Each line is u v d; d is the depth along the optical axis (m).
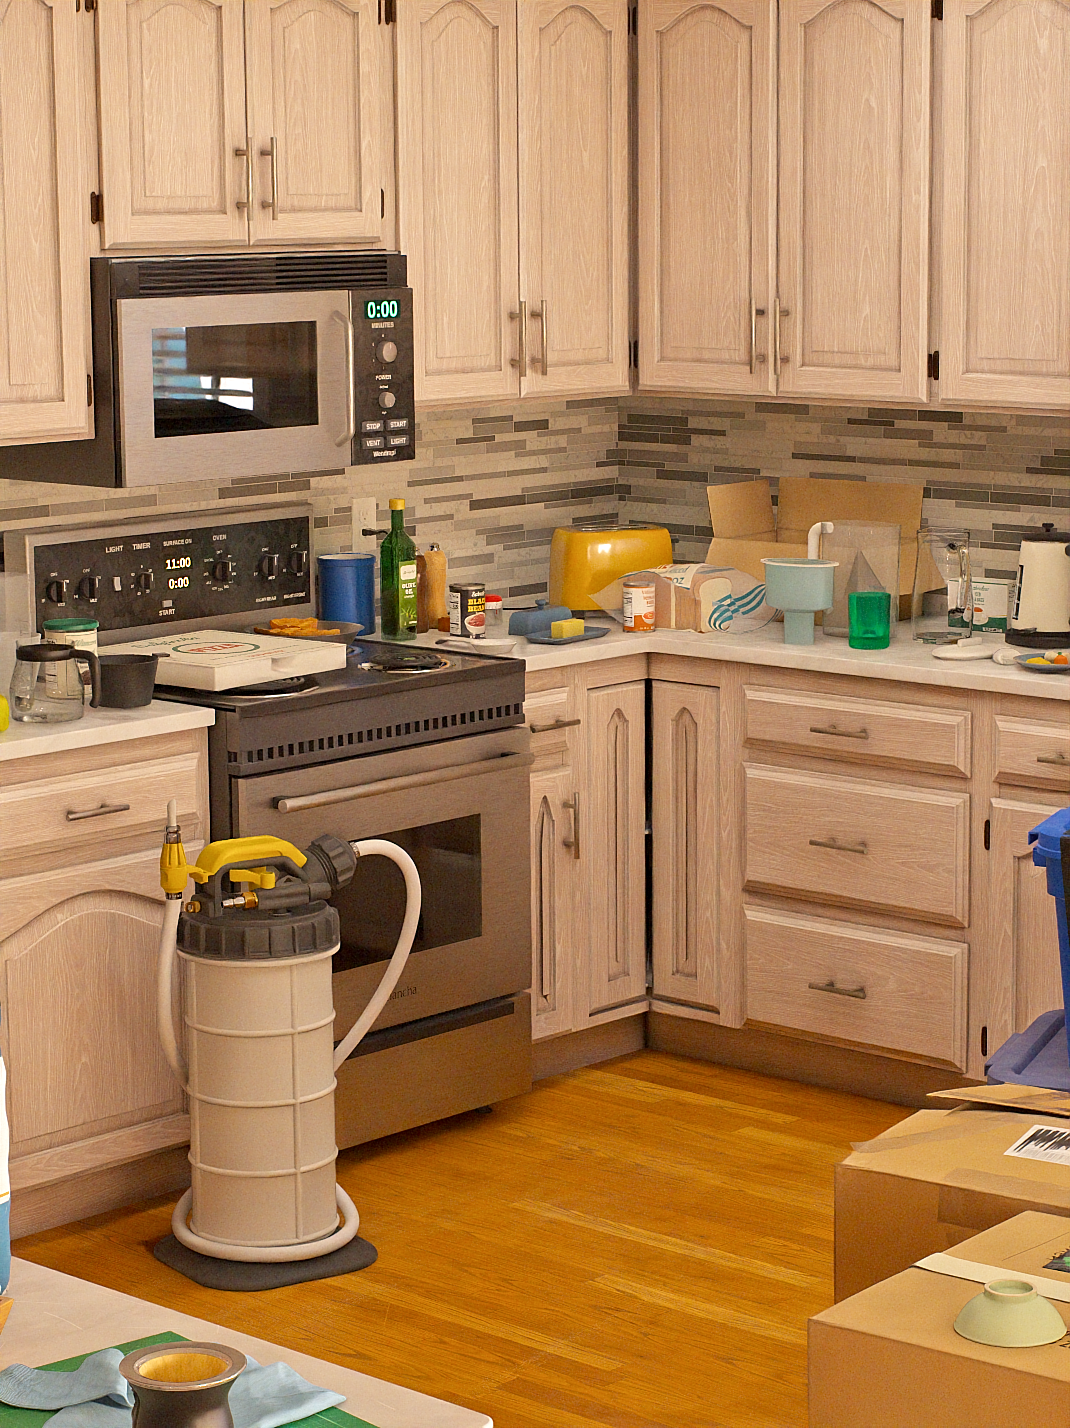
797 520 7.197
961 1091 4.681
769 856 6.620
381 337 6.428
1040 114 6.312
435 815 6.240
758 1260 5.647
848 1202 4.442
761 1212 5.910
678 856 6.826
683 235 6.946
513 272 6.775
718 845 6.743
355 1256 5.631
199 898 5.539
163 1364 2.366
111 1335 2.674
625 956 6.861
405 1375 5.115
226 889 5.934
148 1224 5.870
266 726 5.906
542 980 6.635
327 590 6.796
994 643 6.625
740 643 6.655
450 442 7.168
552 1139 6.372
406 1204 5.974
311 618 6.637
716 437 7.381
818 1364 3.836
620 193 6.997
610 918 6.811
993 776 6.238
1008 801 6.216
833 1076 6.702
